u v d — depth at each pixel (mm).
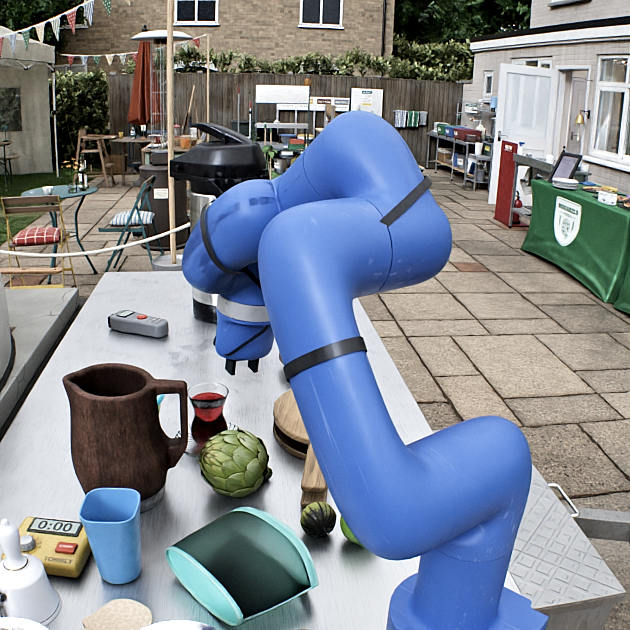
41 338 1348
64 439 965
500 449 472
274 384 1182
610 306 4882
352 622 647
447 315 4537
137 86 9114
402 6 19549
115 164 10839
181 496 848
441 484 431
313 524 759
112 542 648
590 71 7605
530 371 3672
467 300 4875
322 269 438
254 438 841
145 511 810
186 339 1369
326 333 430
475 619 522
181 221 5986
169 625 550
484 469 455
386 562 739
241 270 690
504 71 8412
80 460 766
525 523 1256
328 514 766
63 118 11799
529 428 3041
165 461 813
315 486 821
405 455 425
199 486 872
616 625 1823
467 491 441
